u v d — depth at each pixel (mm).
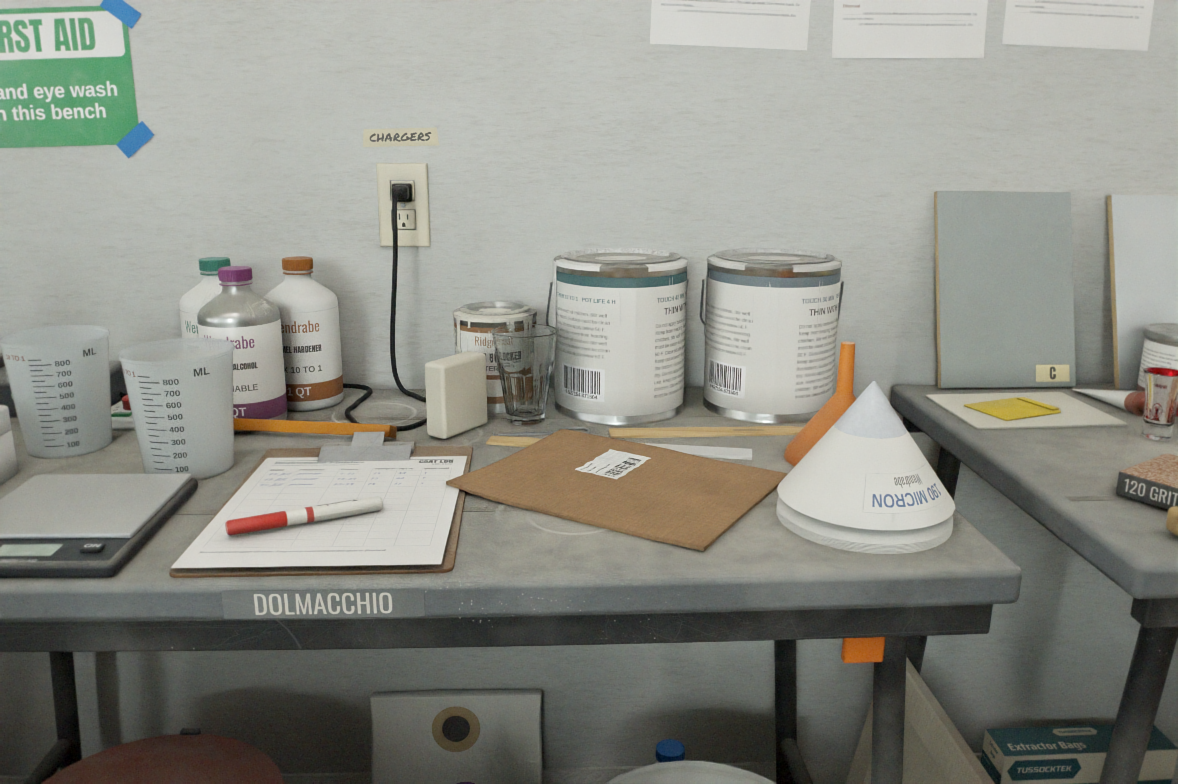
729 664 1518
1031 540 1490
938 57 1294
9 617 740
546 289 1349
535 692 1489
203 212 1298
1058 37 1294
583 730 1536
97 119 1257
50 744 1495
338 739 1518
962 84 1305
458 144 1292
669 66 1280
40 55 1233
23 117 1251
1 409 946
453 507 881
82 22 1225
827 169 1326
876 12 1274
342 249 1320
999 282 1331
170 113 1262
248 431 1114
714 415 1198
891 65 1294
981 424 1153
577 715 1528
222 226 1304
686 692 1527
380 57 1258
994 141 1328
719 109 1298
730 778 1198
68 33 1228
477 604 756
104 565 744
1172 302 1328
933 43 1288
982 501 1468
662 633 780
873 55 1289
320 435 1111
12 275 1305
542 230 1328
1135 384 1320
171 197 1290
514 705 1479
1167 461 950
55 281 1311
